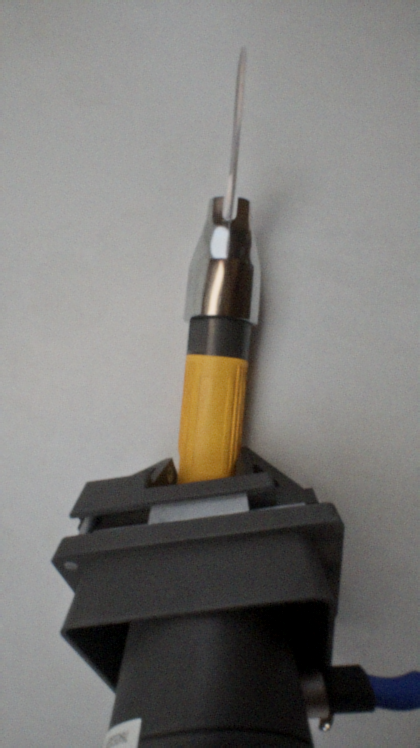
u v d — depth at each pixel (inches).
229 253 5.54
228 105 8.08
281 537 3.42
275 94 8.07
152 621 3.03
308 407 7.30
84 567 3.68
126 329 7.62
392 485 7.08
